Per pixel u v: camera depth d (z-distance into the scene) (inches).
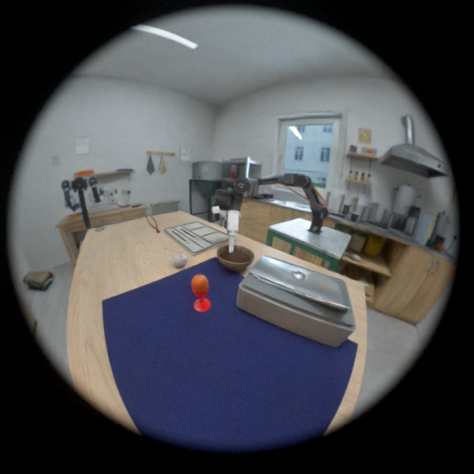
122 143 60.01
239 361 6.61
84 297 8.56
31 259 29.10
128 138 61.44
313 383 4.67
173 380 4.94
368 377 14.81
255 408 3.75
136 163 71.22
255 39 26.10
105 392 2.64
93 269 12.56
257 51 33.71
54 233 41.86
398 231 33.97
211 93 74.78
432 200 23.91
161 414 2.79
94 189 40.28
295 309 8.23
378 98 27.77
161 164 82.08
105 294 9.85
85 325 6.20
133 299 10.13
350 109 40.42
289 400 3.97
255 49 32.50
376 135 37.14
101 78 30.41
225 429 2.55
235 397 4.41
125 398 2.89
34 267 30.73
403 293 27.16
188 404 3.74
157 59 33.97
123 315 8.33
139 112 58.91
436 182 20.09
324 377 4.85
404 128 25.05
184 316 9.60
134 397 3.19
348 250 51.46
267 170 84.59
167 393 4.09
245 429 2.56
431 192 23.62
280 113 65.93
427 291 18.69
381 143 36.82
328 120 53.19
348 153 45.39
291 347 7.38
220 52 35.53
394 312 29.35
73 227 40.07
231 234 17.25
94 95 33.86
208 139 104.91
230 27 19.81
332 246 21.19
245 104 79.23
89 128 41.71
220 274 15.18
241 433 2.33
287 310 8.25
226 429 2.56
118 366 4.59
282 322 8.84
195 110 85.55
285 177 19.89
